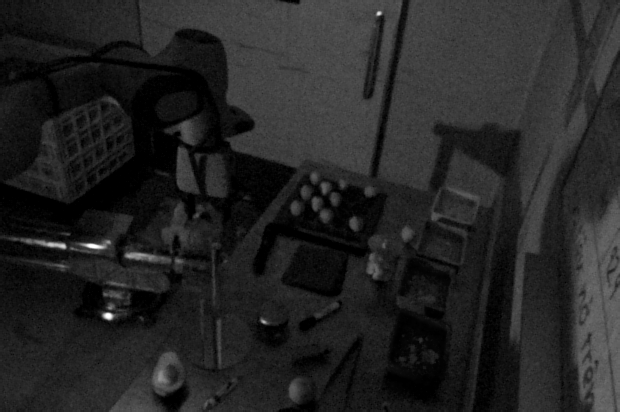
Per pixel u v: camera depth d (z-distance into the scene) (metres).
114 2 2.967
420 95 2.616
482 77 2.465
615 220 0.703
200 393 1.165
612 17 1.147
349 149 2.845
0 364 2.215
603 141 0.879
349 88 2.663
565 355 0.741
